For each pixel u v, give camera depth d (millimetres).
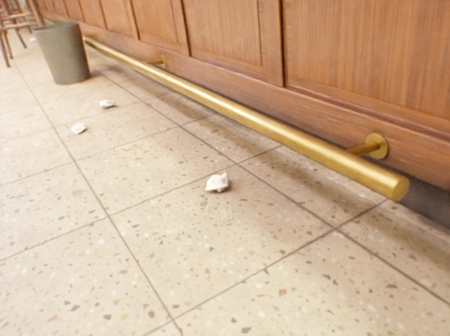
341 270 742
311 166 1093
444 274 705
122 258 845
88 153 1341
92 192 1106
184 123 1477
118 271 811
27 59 2961
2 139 1552
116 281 786
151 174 1159
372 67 800
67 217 1009
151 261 826
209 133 1370
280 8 970
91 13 2602
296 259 782
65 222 991
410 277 708
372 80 811
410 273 716
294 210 924
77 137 1479
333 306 672
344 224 859
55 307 743
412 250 766
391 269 730
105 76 2235
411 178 840
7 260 884
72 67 2124
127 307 723
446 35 647
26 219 1023
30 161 1338
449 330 607
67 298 760
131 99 1808
